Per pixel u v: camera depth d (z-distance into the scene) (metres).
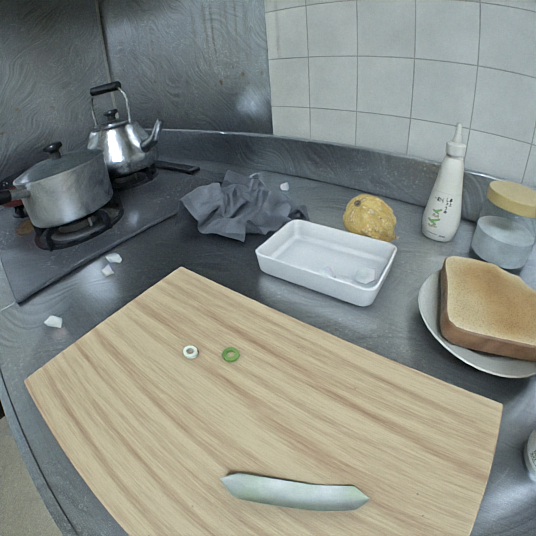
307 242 0.418
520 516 0.123
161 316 0.295
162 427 0.198
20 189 0.383
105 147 0.596
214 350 0.257
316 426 0.194
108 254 0.441
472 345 0.221
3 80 0.649
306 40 0.478
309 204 0.528
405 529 0.129
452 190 0.363
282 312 0.318
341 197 0.546
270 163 0.675
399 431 0.183
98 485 0.159
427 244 0.402
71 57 0.790
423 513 0.134
